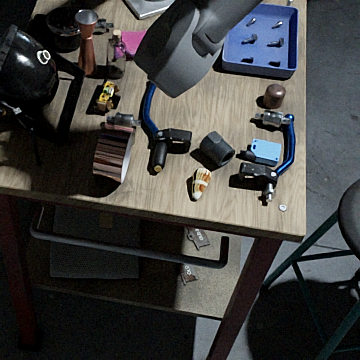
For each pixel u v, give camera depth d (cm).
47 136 110.5
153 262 156.4
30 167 109.5
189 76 90.5
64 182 107.7
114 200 105.7
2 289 184.4
